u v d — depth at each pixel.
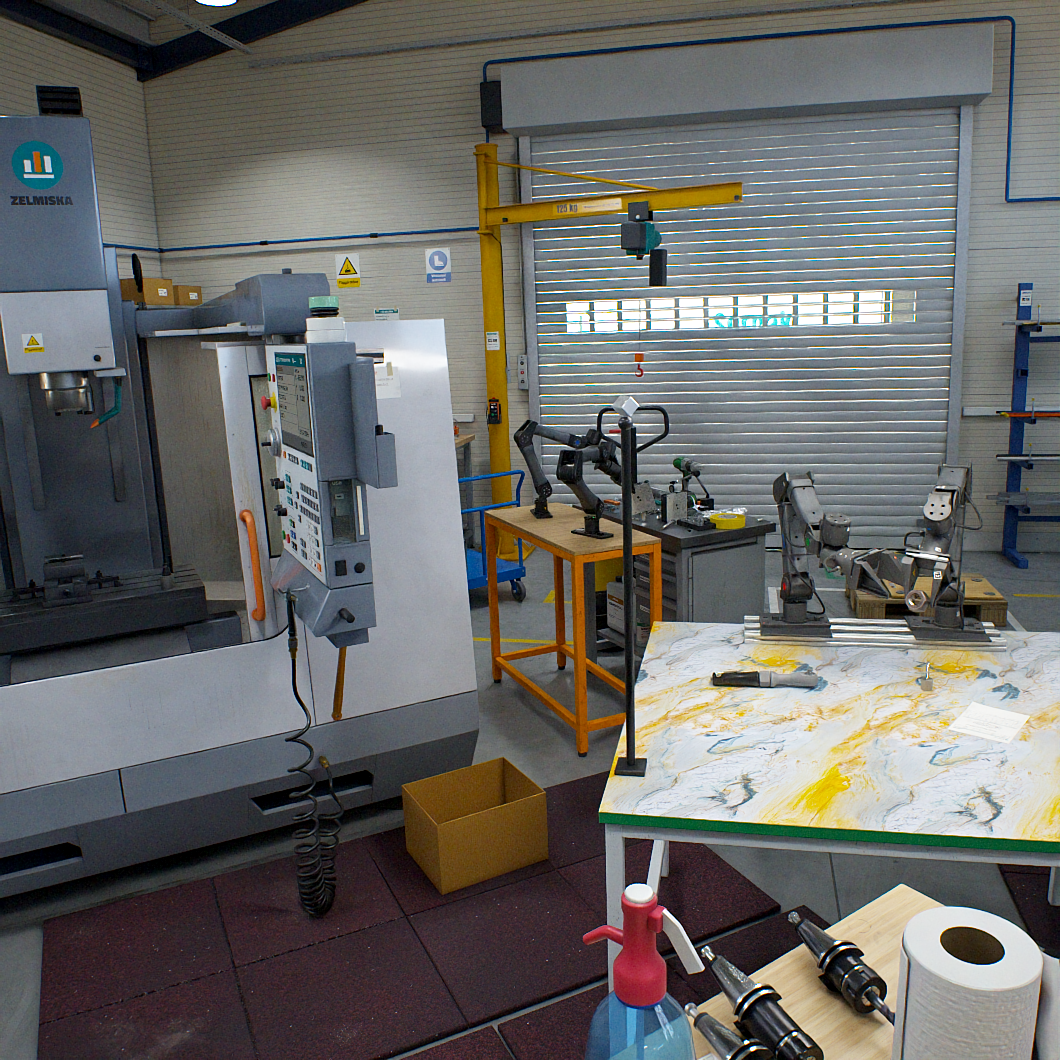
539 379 7.057
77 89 3.150
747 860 2.982
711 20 6.319
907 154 6.189
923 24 5.987
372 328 2.930
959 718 2.009
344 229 7.187
